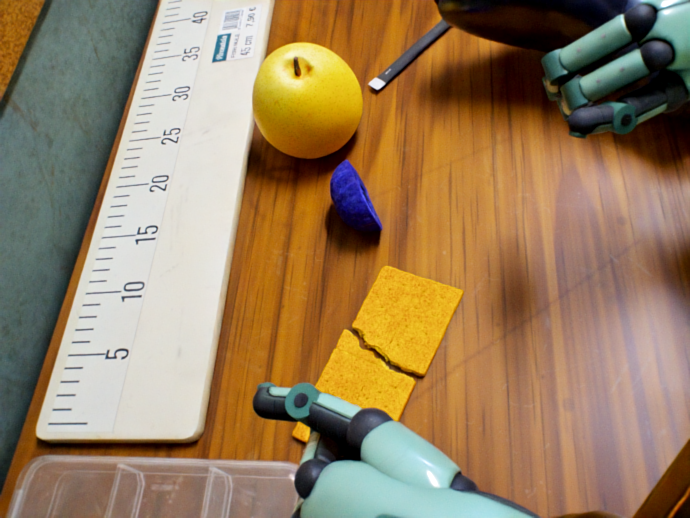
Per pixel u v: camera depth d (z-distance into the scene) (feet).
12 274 1.534
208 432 1.392
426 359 1.337
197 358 1.445
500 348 1.328
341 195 1.462
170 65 1.981
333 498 0.701
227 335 1.501
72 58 1.796
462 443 1.252
